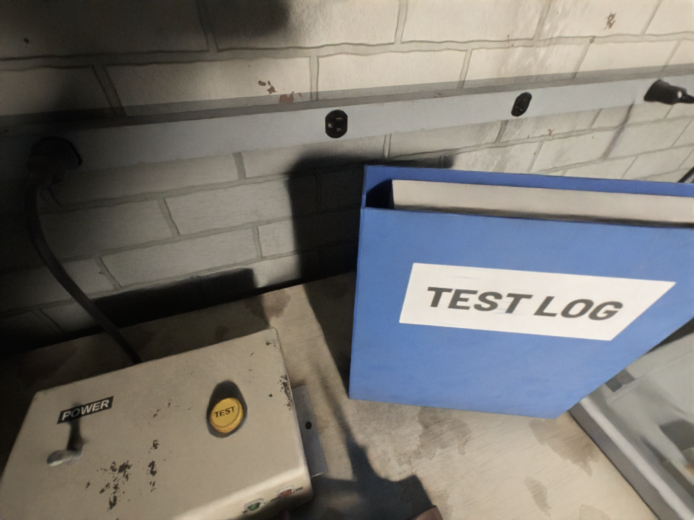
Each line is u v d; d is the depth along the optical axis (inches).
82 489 8.63
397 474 13.08
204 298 20.57
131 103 12.35
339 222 20.20
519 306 9.46
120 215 15.11
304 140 14.52
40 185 9.90
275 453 9.37
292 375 16.23
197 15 11.30
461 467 13.31
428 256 8.38
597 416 13.87
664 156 28.27
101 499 8.47
